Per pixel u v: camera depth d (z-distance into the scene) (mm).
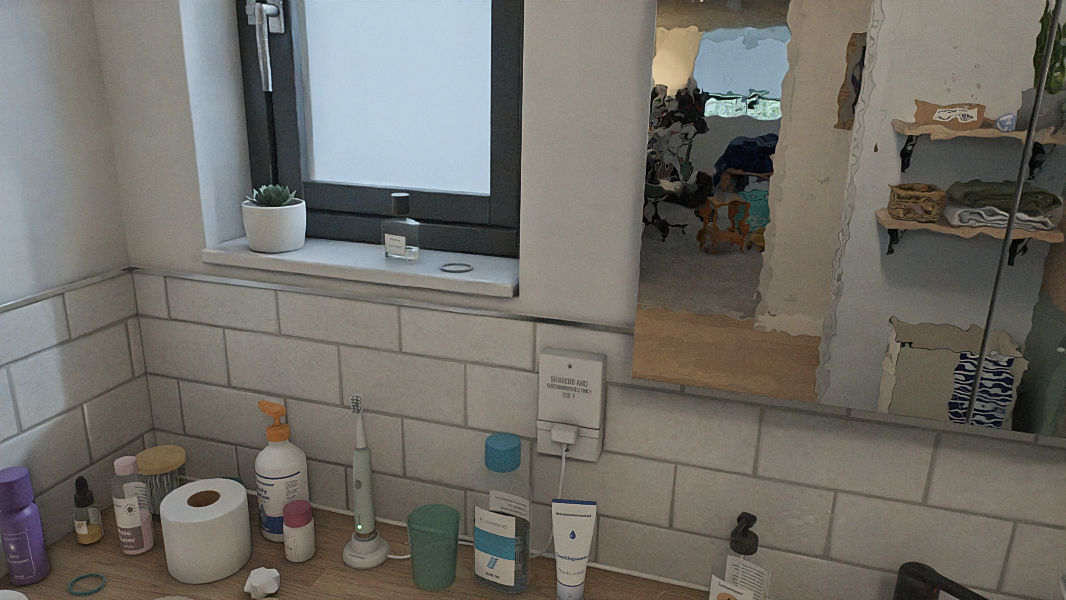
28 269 1031
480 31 1078
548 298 1003
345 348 1112
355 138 1183
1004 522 904
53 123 1043
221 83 1137
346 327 1101
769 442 961
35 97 1013
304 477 1119
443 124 1133
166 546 1030
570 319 995
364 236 1191
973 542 921
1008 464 883
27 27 992
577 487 1063
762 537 1001
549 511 1088
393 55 1126
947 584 825
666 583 1056
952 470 904
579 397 988
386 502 1171
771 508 986
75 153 1081
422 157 1158
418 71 1122
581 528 960
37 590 1009
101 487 1184
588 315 993
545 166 953
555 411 1005
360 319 1090
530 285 1005
